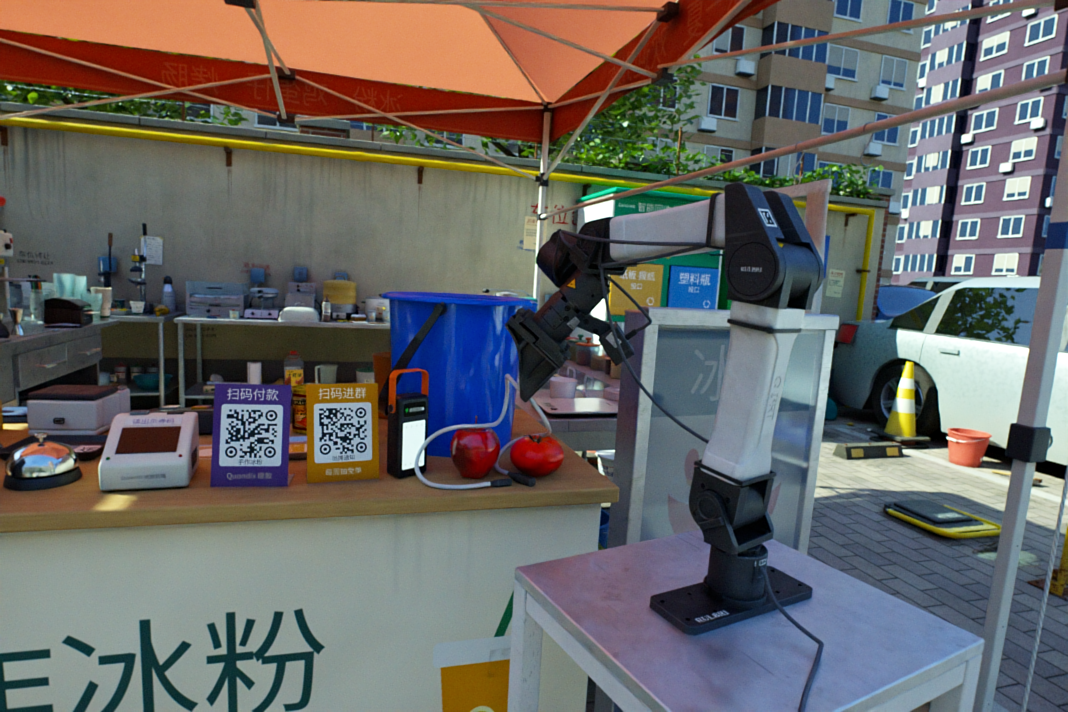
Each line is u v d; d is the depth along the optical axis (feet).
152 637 2.568
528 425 4.213
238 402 2.721
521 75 11.056
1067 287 3.188
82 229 14.896
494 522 2.936
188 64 10.123
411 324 3.288
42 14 9.057
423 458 3.048
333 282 15.597
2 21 9.175
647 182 18.938
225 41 9.720
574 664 3.181
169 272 15.580
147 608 2.545
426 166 16.719
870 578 8.632
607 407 5.338
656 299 16.555
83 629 2.486
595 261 2.647
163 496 2.559
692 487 2.290
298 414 3.645
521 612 2.428
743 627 2.114
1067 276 3.176
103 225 15.011
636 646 1.969
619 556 2.624
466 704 3.037
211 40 9.687
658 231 2.408
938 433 18.495
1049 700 6.118
